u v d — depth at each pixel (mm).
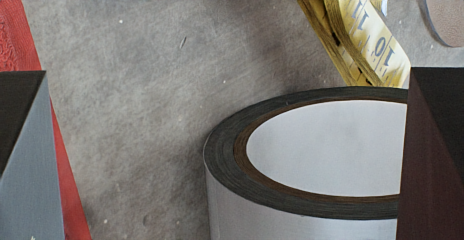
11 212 80
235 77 348
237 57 347
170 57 316
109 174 304
